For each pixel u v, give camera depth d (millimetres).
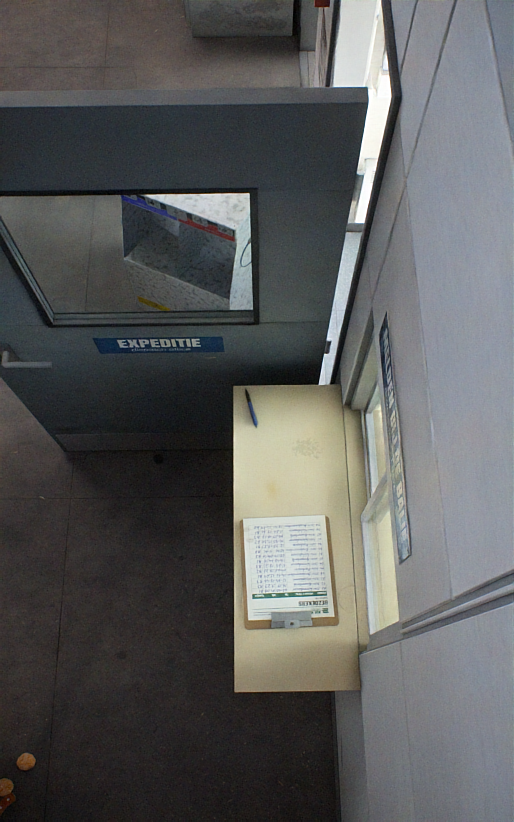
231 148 1432
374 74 2739
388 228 1451
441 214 1036
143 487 3193
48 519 3141
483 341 854
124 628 2974
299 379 2514
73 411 2773
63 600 3015
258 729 2833
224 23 4090
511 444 766
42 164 1468
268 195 1571
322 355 2334
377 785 1730
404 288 1305
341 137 1408
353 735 2182
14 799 2731
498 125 787
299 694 2880
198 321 2119
